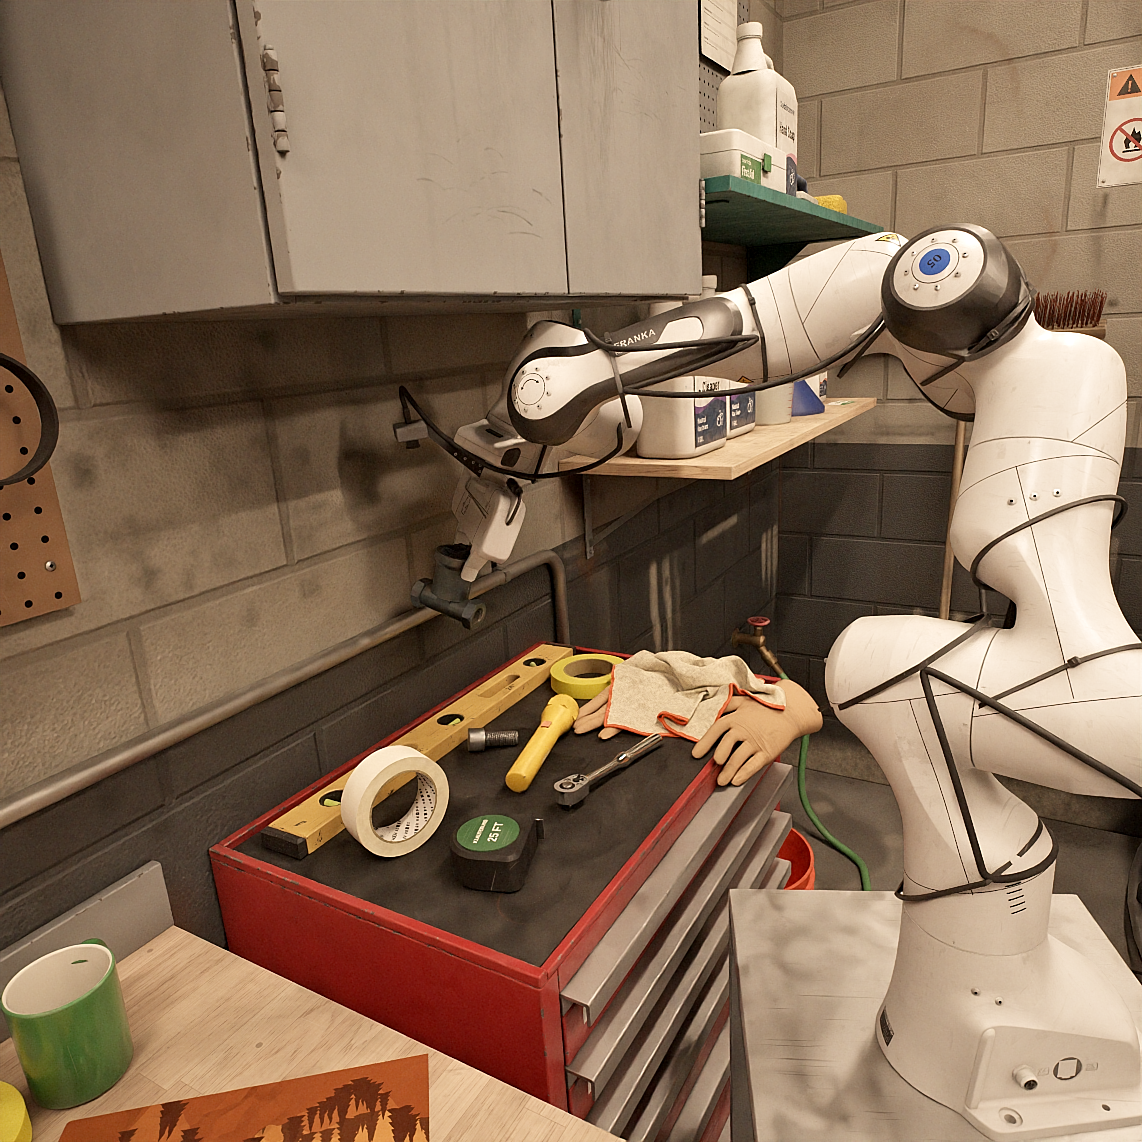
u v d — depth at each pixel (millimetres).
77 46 628
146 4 582
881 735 665
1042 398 643
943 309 659
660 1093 928
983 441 671
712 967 1017
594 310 1546
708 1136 1154
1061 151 2052
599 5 897
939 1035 688
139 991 789
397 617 1139
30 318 721
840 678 680
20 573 712
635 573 1798
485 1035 765
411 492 1160
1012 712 589
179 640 872
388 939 800
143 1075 697
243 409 914
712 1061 1119
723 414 1495
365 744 1127
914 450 2404
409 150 671
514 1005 733
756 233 1853
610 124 940
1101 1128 662
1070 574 607
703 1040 1013
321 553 1029
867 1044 752
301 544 1001
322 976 874
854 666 672
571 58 860
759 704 1142
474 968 747
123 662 822
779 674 2352
